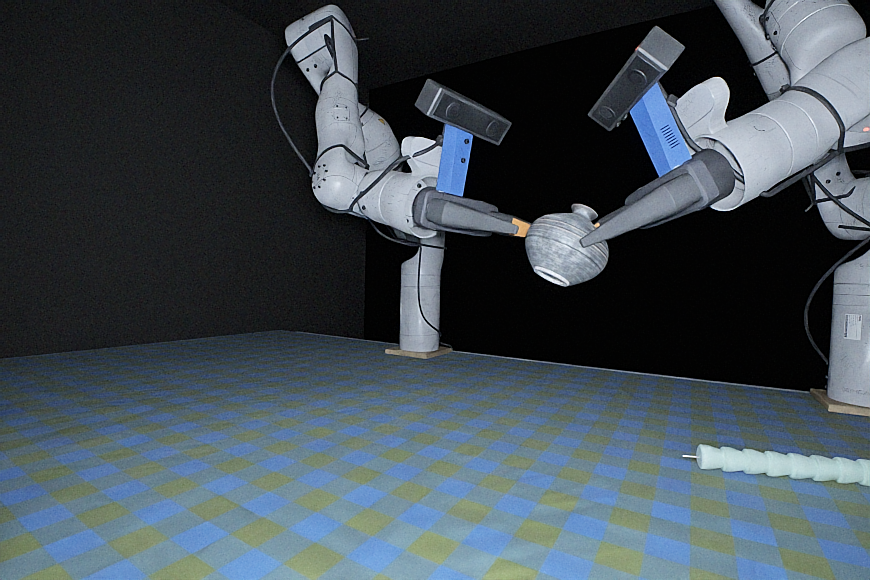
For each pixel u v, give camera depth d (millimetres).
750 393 685
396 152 857
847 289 591
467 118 459
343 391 651
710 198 326
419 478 372
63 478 343
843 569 249
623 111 406
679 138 376
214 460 393
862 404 572
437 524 301
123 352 903
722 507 327
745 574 248
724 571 251
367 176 550
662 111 376
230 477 361
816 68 370
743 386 733
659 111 376
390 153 846
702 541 283
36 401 542
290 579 240
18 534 264
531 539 285
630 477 380
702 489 357
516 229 387
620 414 567
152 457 393
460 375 782
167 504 313
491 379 756
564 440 470
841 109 346
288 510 313
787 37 429
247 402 579
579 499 340
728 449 390
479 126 476
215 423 492
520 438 474
